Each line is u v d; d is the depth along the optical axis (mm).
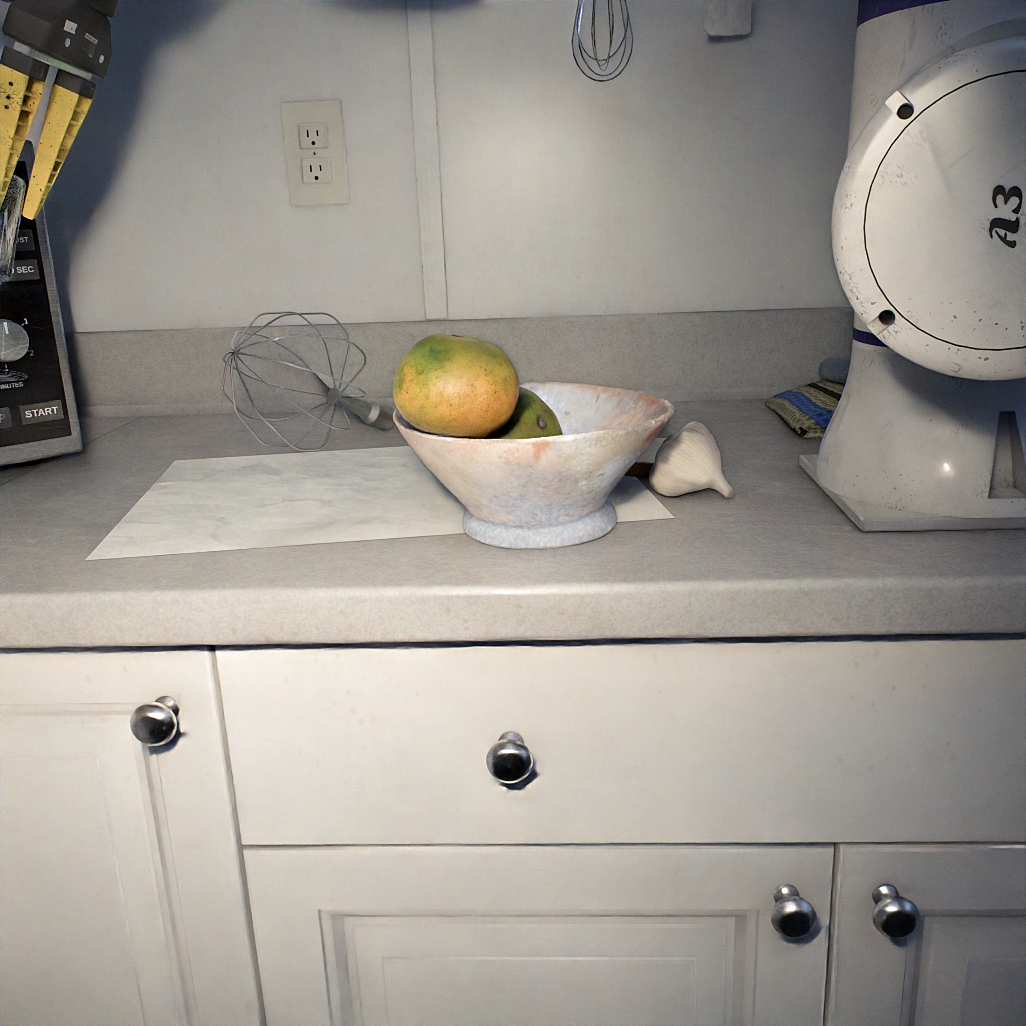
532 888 695
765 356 1163
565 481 637
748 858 680
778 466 860
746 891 688
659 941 710
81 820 696
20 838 703
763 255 1151
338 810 684
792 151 1117
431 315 1185
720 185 1131
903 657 632
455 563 650
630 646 638
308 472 899
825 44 1084
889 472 693
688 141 1119
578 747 661
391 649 647
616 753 661
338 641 622
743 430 1004
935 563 617
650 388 1180
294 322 1199
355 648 648
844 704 643
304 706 662
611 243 1155
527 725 658
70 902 717
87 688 665
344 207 1157
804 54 1087
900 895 683
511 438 661
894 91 482
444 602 610
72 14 659
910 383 686
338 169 1140
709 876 686
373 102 1122
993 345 477
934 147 463
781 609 602
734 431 1001
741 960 712
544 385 788
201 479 889
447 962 718
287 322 1199
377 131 1131
